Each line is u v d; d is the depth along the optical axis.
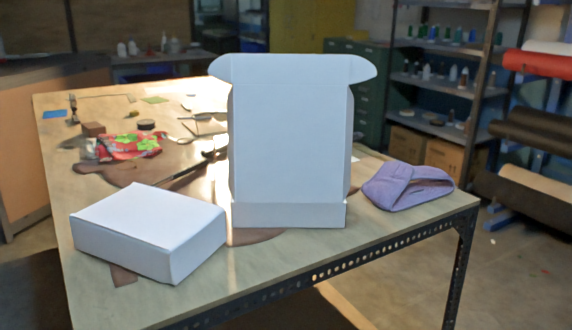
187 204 0.853
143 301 0.705
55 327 1.784
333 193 0.896
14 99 2.271
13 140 2.298
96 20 3.629
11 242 2.366
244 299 0.745
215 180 1.144
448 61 3.095
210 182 1.132
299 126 0.866
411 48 3.273
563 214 2.178
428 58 3.244
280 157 0.879
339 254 0.843
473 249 2.359
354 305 1.931
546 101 2.551
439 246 2.383
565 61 2.058
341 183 0.892
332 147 0.876
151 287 0.738
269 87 0.849
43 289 2.005
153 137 1.441
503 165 2.869
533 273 2.165
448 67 3.104
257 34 5.001
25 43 3.413
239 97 0.852
